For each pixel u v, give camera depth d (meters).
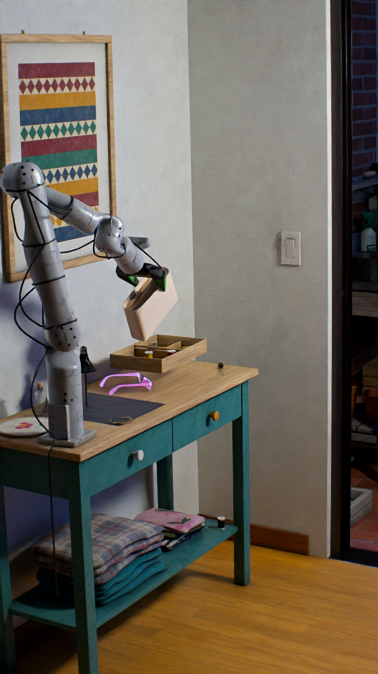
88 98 3.716
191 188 4.317
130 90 3.931
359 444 5.307
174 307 4.289
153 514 3.996
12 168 3.069
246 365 4.336
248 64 4.104
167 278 3.578
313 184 4.062
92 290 3.848
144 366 3.696
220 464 4.475
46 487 3.273
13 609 3.463
